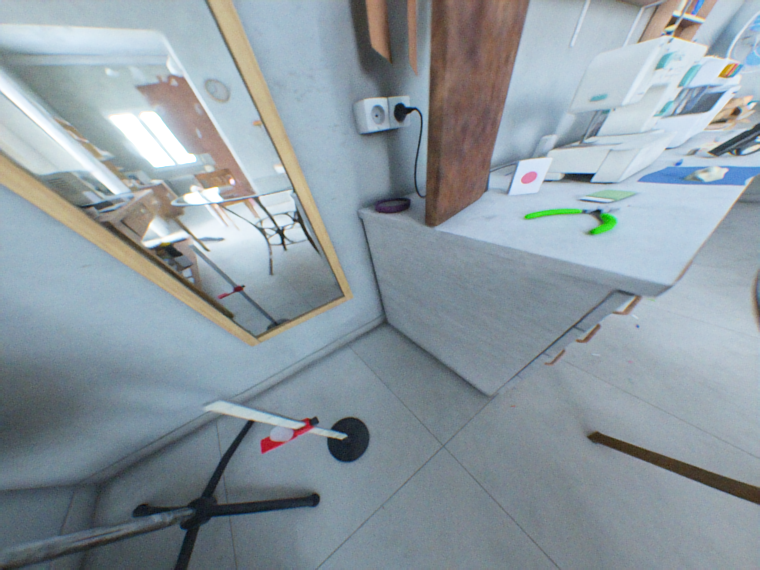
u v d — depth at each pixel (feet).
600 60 1.347
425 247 1.583
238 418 2.592
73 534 1.089
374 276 2.754
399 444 2.157
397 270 2.146
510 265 1.137
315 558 1.632
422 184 2.274
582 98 1.480
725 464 1.746
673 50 1.306
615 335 2.823
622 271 0.804
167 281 1.429
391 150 1.842
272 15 1.058
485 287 1.376
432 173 1.129
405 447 2.129
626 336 2.790
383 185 2.008
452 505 1.763
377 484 1.931
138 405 1.945
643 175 1.703
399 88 1.583
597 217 1.203
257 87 1.129
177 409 2.232
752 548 1.420
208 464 2.238
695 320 2.845
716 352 2.474
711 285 3.297
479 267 1.309
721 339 2.590
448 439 2.136
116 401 1.803
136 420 2.029
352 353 3.155
